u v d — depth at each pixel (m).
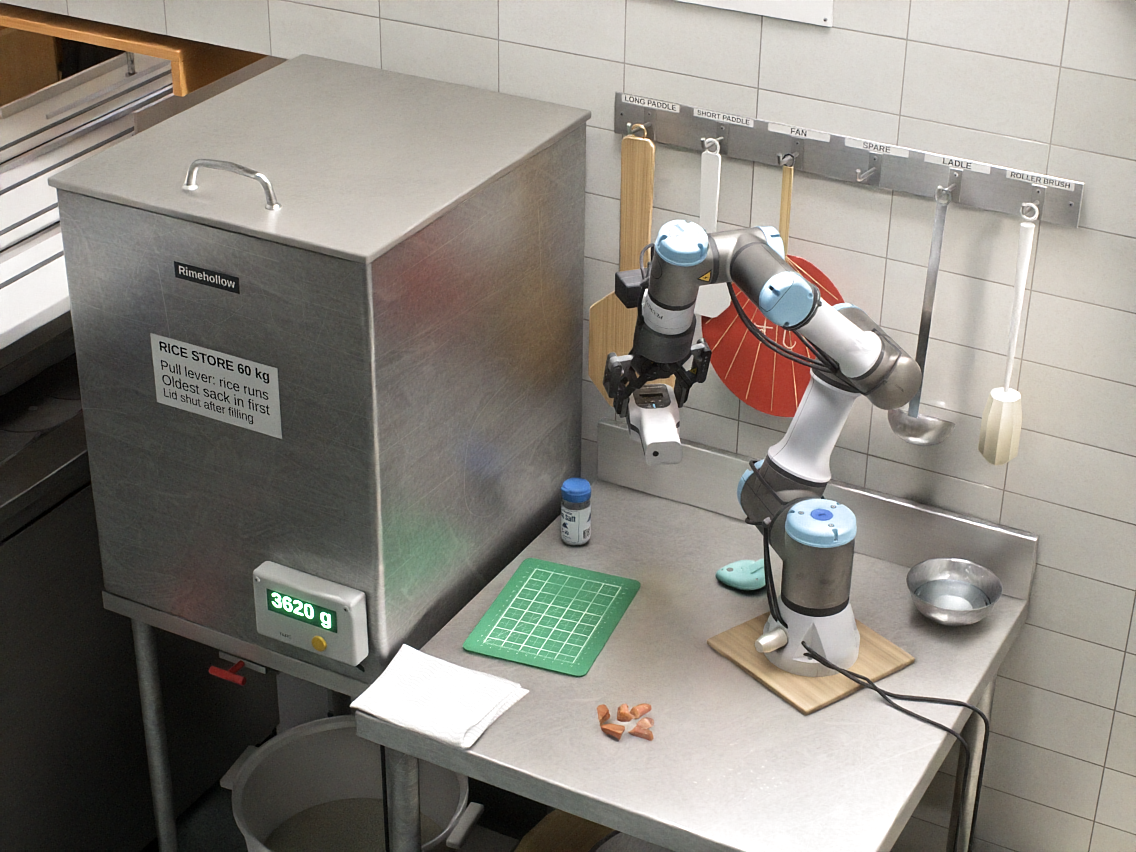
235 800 3.104
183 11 3.054
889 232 2.638
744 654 2.623
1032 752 2.886
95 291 2.563
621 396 2.576
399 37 2.882
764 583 2.766
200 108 2.737
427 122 2.699
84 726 3.126
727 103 2.672
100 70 3.759
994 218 2.557
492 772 2.445
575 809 2.403
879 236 2.648
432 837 3.234
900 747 2.469
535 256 2.712
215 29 3.039
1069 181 2.480
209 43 3.159
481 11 2.796
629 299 2.546
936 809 3.016
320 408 2.460
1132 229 2.474
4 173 3.334
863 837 2.321
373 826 3.241
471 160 2.580
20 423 3.054
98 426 2.672
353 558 2.545
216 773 3.510
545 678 2.586
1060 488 2.679
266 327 2.445
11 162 3.346
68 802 3.136
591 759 2.441
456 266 2.520
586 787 2.395
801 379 2.757
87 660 3.092
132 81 3.740
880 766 2.436
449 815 3.226
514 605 2.725
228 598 2.694
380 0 2.870
